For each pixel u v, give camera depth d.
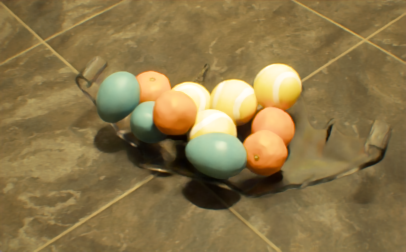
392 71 1.008
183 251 0.792
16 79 1.078
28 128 0.983
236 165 0.789
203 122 0.837
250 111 0.875
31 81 1.069
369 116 0.938
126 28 1.157
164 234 0.814
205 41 1.107
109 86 0.863
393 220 0.796
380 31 1.089
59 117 0.996
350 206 0.820
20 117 1.004
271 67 0.871
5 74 1.091
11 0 1.275
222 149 0.783
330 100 0.971
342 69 1.022
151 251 0.796
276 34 1.105
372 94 0.972
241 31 1.119
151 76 0.911
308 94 0.985
